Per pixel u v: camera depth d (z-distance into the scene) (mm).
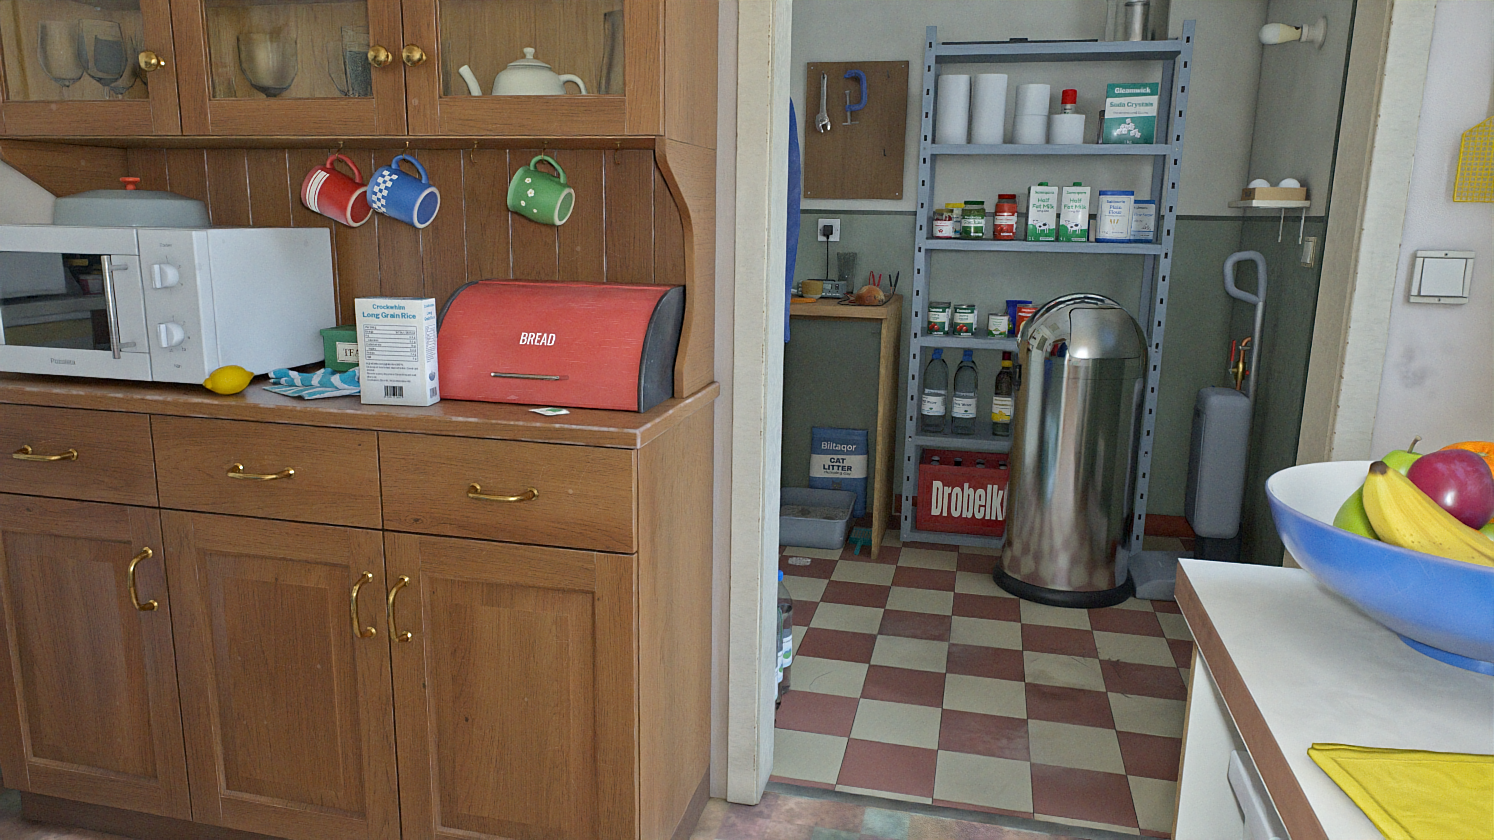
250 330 1785
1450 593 580
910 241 3882
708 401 1831
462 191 1935
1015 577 3241
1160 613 3105
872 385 4027
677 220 1847
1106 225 3438
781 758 2244
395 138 1651
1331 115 2708
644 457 1537
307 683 1716
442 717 1671
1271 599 771
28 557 1807
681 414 1671
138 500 1723
